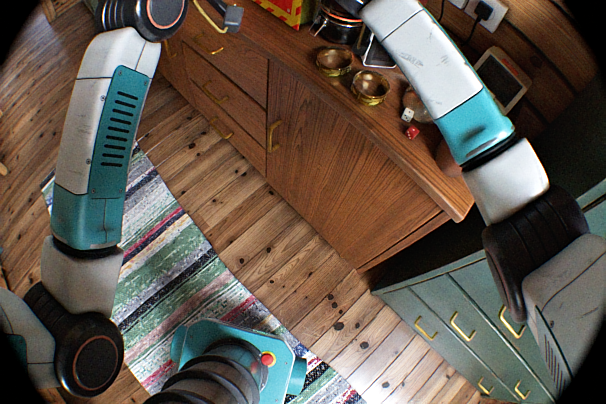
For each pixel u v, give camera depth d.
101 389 0.189
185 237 1.088
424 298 0.772
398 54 0.244
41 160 1.133
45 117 1.236
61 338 0.155
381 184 0.545
